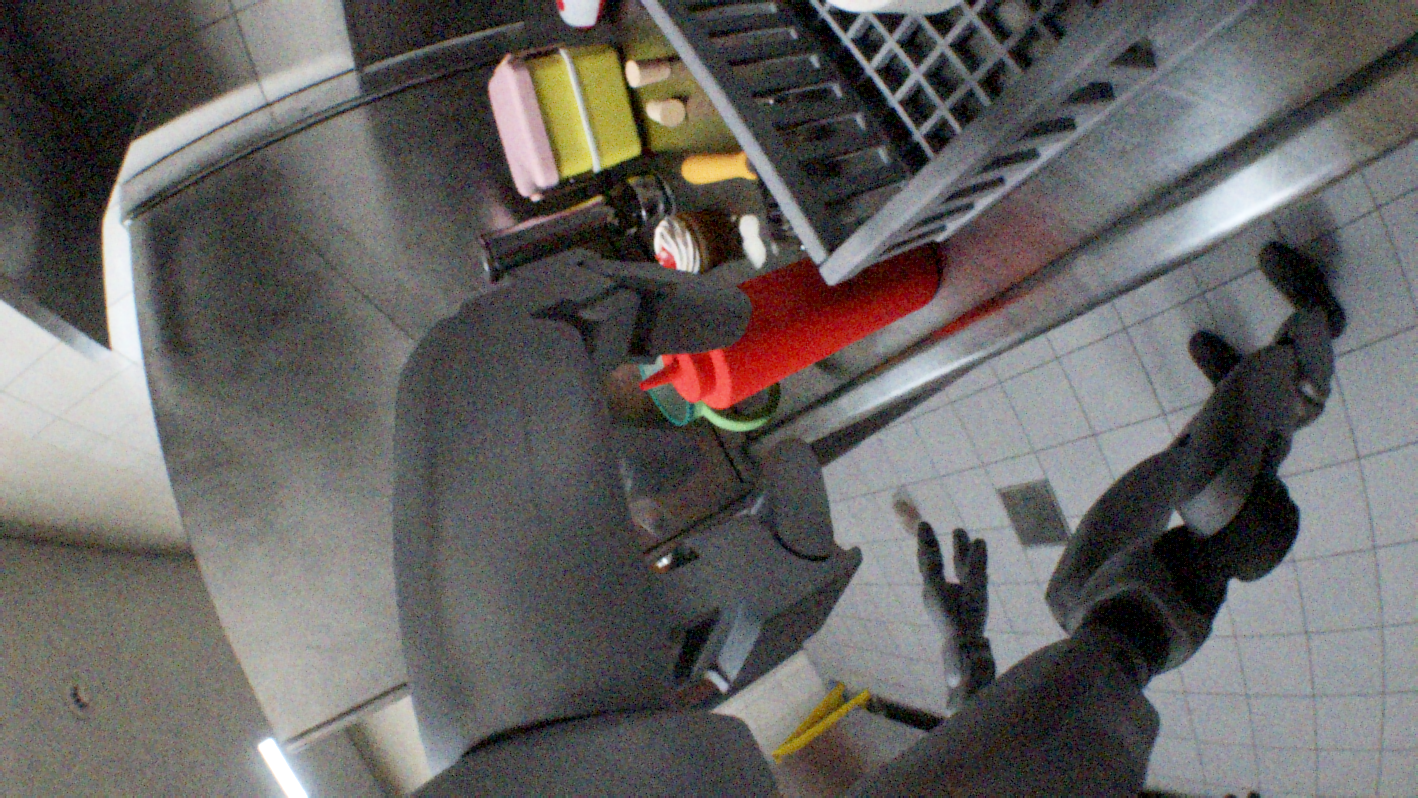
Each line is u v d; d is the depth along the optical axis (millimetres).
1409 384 503
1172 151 185
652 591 86
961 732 347
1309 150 120
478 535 73
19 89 193
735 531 123
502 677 65
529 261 527
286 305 527
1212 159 170
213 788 1173
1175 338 925
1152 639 385
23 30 171
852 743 2456
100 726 806
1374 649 626
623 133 548
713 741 64
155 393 449
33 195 245
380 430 538
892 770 348
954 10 237
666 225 522
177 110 447
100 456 863
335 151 580
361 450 526
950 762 313
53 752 567
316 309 538
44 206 267
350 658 474
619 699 70
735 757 64
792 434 535
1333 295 601
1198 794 1152
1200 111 165
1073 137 211
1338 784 694
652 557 600
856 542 2360
